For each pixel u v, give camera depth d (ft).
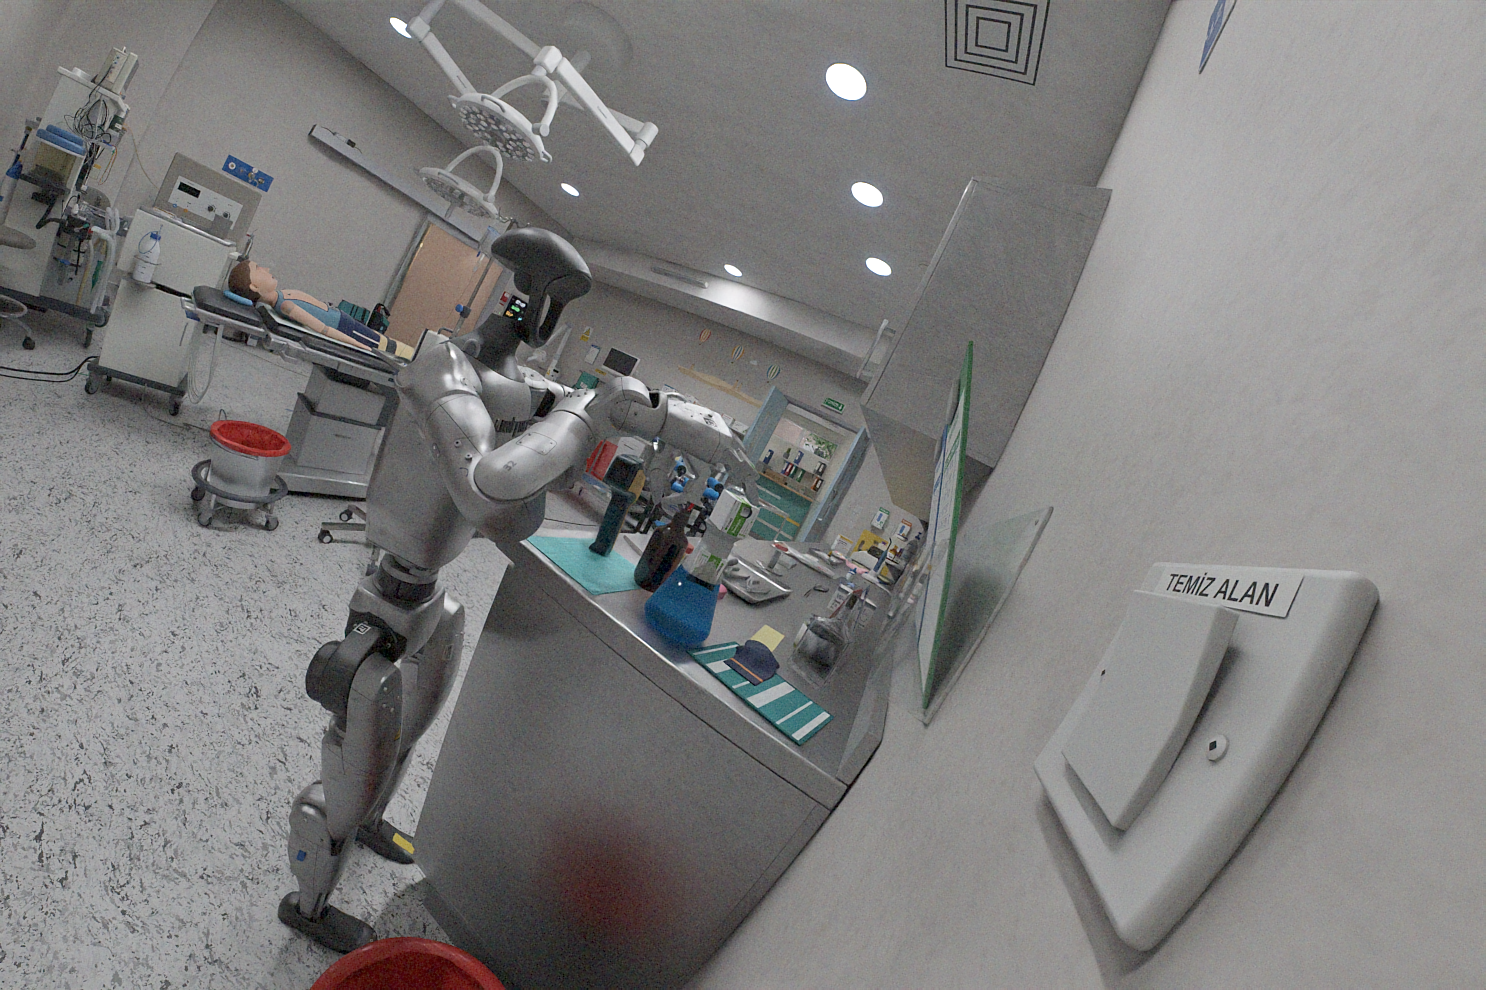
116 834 1.404
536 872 2.014
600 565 2.427
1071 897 0.285
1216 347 0.497
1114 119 4.056
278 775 2.526
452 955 1.658
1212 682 0.242
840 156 7.657
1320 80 0.309
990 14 3.686
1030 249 2.887
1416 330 0.168
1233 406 0.410
